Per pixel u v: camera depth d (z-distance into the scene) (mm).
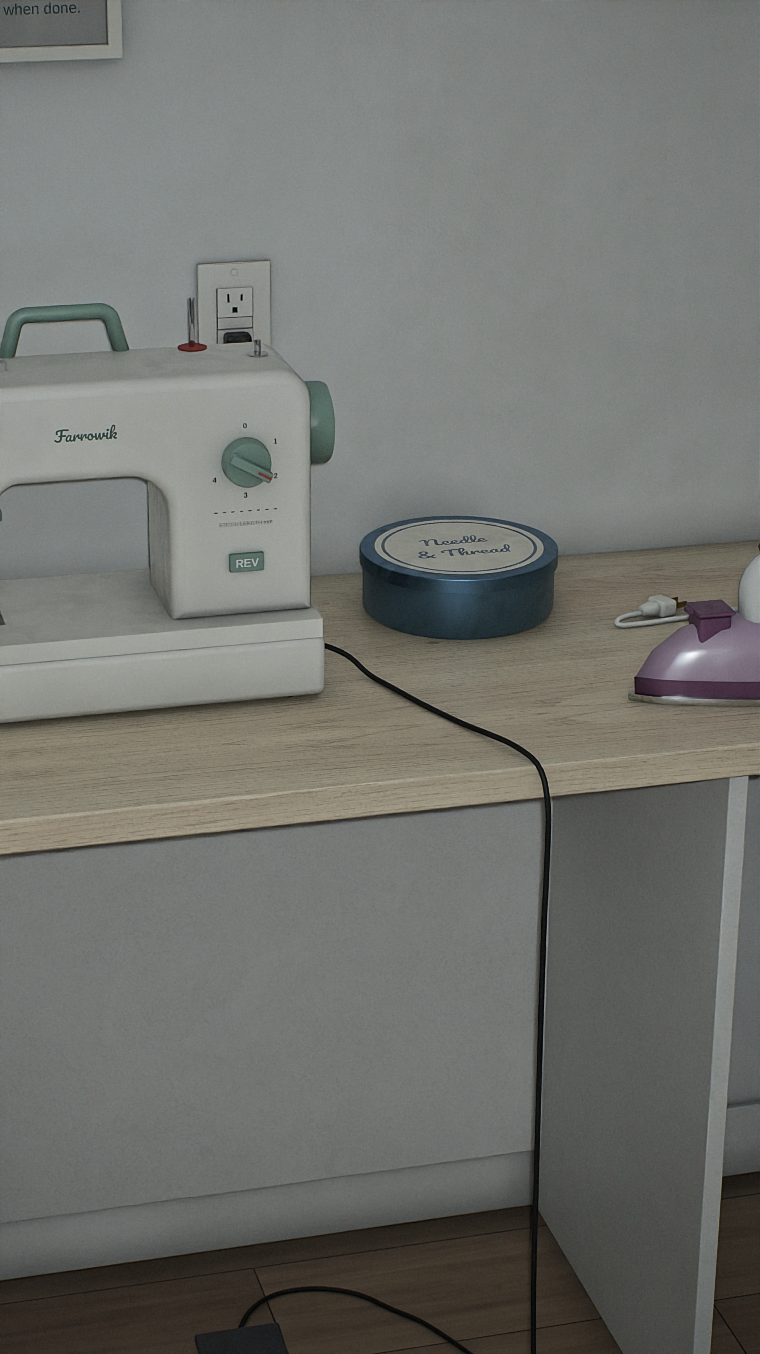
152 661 2291
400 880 2775
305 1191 2898
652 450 2699
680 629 2339
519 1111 2918
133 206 2471
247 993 2776
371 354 2584
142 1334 2753
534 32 2512
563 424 2664
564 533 2707
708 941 2390
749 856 2904
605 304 2629
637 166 2587
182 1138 2818
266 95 2467
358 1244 2909
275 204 2506
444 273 2574
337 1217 2921
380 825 2746
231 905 2734
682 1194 2514
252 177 2491
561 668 2422
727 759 2263
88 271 2482
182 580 2300
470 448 2647
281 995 2787
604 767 2234
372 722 2301
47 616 2321
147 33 2418
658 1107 2558
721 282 2653
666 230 2618
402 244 2553
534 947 2847
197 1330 2760
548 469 2677
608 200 2591
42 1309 2792
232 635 2305
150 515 2371
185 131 2459
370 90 2491
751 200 2631
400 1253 2894
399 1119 2880
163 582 2337
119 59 2419
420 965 2818
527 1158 2959
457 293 2585
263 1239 2906
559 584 2631
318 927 2770
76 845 2133
